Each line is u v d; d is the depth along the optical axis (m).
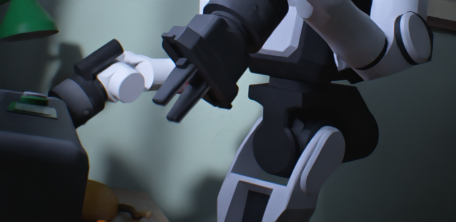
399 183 2.496
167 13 2.348
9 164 0.344
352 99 1.755
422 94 2.528
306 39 1.607
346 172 2.456
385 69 1.317
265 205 1.661
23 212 0.344
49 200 0.347
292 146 1.644
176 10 2.354
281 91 1.659
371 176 2.475
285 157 1.652
